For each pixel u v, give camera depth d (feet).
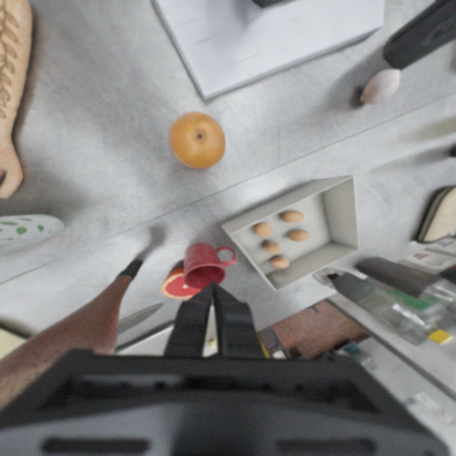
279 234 1.093
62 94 0.513
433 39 0.627
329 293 1.815
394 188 1.218
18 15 0.400
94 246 0.785
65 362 0.170
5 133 0.503
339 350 12.844
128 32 0.488
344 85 0.744
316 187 0.824
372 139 0.938
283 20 0.546
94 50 0.487
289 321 8.506
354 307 6.137
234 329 0.232
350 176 0.758
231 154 0.753
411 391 10.442
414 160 1.128
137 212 0.763
